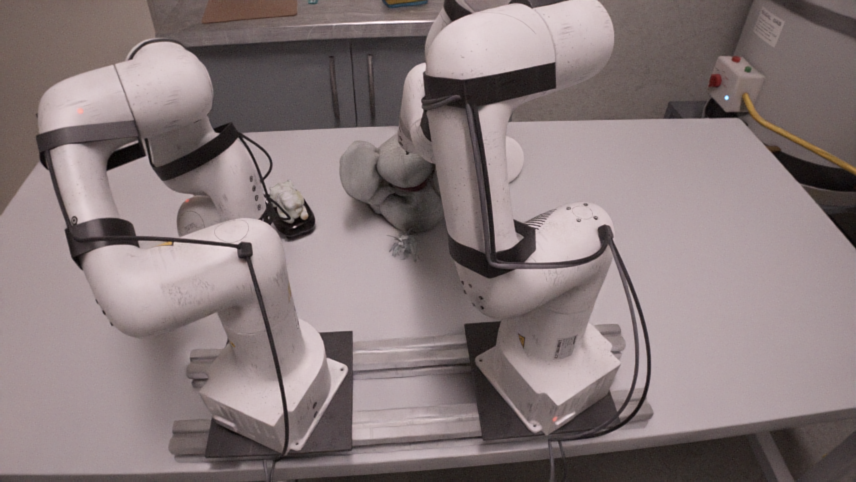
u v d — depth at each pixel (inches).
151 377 29.64
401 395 29.32
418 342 29.99
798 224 40.27
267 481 23.57
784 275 36.28
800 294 35.00
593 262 20.48
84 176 18.54
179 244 19.13
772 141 59.10
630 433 27.81
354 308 33.67
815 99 53.62
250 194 27.45
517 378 25.34
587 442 27.46
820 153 54.15
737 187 43.49
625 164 45.42
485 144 16.12
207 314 19.70
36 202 40.57
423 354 29.42
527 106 79.94
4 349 30.51
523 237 19.72
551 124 49.77
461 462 28.41
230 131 26.29
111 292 17.74
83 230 17.88
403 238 36.34
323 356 25.46
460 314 33.49
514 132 48.62
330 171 43.90
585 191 42.61
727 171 45.10
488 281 18.51
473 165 16.52
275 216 29.84
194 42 48.01
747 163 46.07
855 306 34.24
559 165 45.08
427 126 23.80
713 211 41.17
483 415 26.57
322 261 36.55
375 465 26.82
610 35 17.51
